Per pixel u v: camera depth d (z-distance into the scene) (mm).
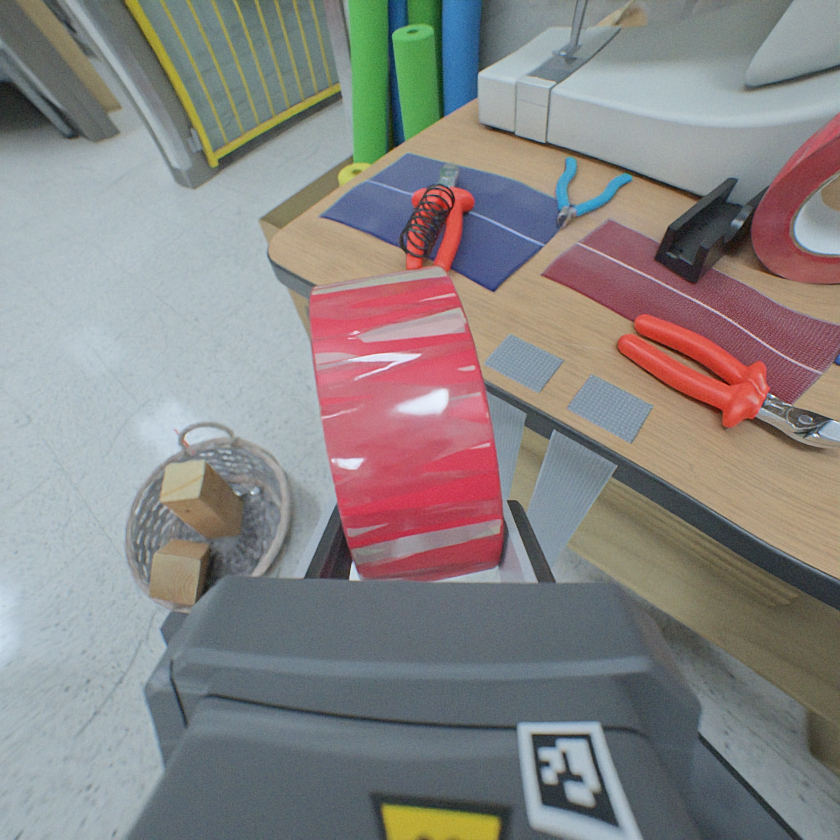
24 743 885
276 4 1822
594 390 316
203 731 68
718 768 603
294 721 71
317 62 2136
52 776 851
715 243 334
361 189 479
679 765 87
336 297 147
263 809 59
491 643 84
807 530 248
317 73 2174
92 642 955
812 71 367
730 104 377
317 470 1142
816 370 304
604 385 317
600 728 68
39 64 2285
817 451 272
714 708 779
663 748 86
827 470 265
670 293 357
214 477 950
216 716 70
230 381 1332
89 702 894
